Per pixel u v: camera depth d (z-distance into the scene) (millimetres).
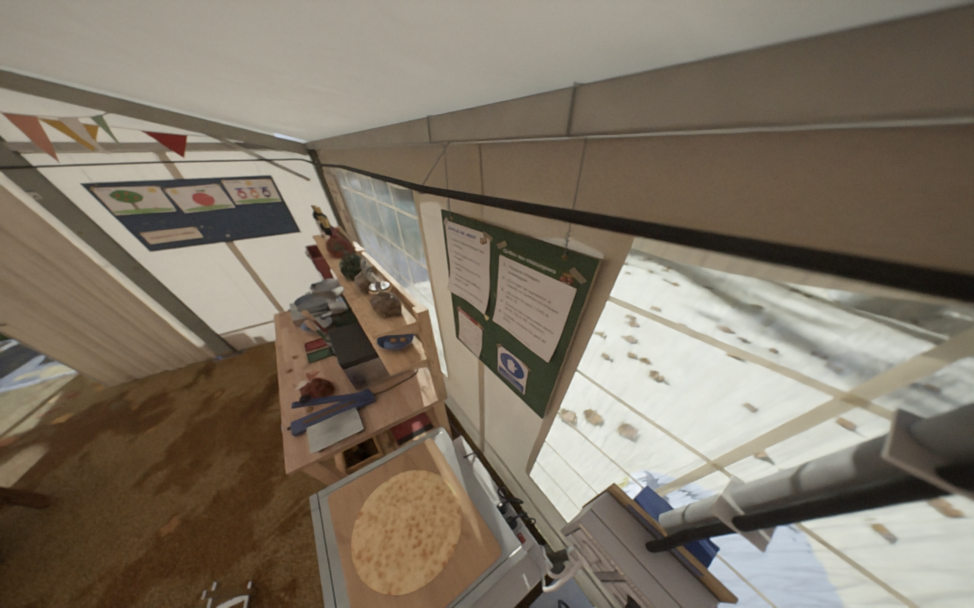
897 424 203
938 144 167
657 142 283
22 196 1530
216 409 2123
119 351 2181
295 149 1990
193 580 1276
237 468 1726
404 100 485
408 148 758
